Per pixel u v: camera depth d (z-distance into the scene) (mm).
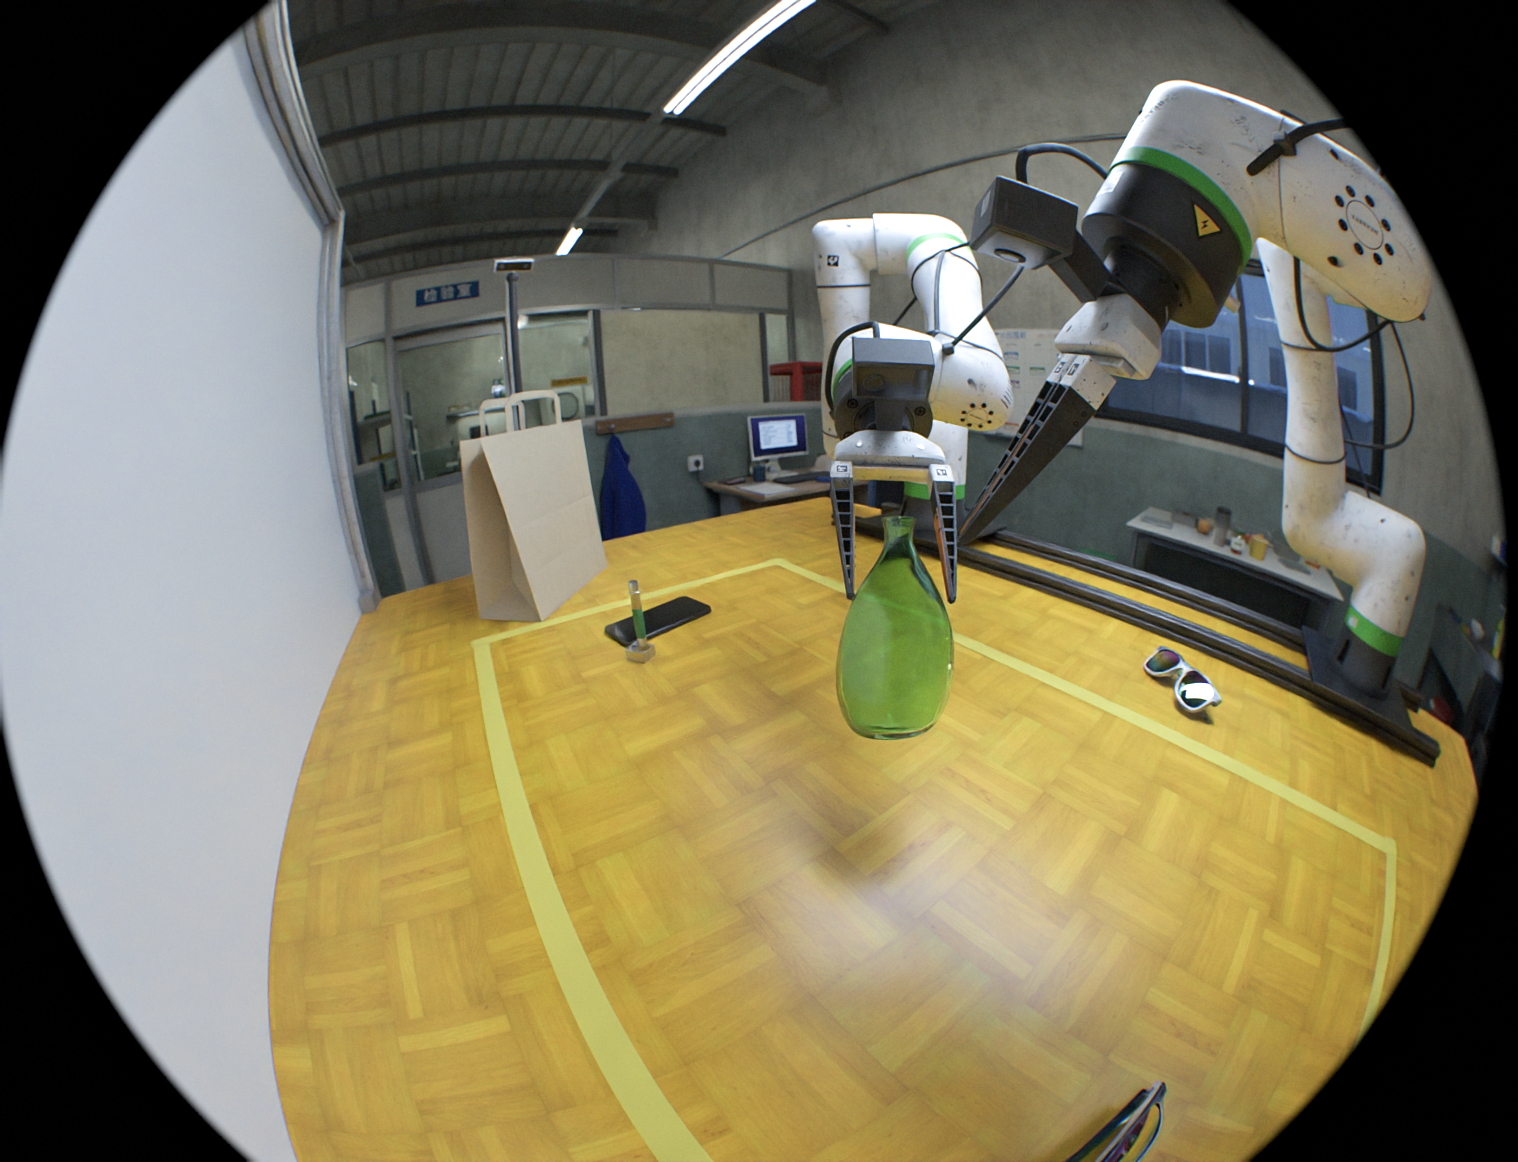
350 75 1015
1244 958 115
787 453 2978
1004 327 2539
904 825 327
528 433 697
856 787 372
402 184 3356
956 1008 182
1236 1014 81
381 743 417
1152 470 2009
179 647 179
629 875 297
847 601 726
